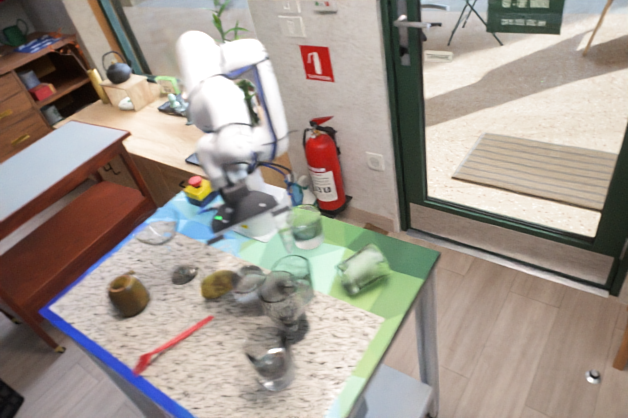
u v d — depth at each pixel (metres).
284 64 1.962
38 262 2.036
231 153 0.829
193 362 0.944
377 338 0.903
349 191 2.254
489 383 1.584
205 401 0.870
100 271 1.225
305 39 1.806
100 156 1.979
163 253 1.230
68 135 2.174
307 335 0.939
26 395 1.929
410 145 1.881
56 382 1.950
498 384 1.575
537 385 1.547
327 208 2.166
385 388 1.401
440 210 2.018
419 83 1.678
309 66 1.881
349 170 2.153
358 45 1.677
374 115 1.846
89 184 3.198
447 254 2.067
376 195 2.154
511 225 1.837
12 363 2.080
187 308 1.061
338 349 0.900
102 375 1.931
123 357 0.989
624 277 1.664
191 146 2.289
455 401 1.560
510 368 1.610
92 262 2.089
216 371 0.916
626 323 1.576
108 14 2.908
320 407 0.817
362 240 1.120
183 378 0.919
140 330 1.038
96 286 1.182
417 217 2.134
